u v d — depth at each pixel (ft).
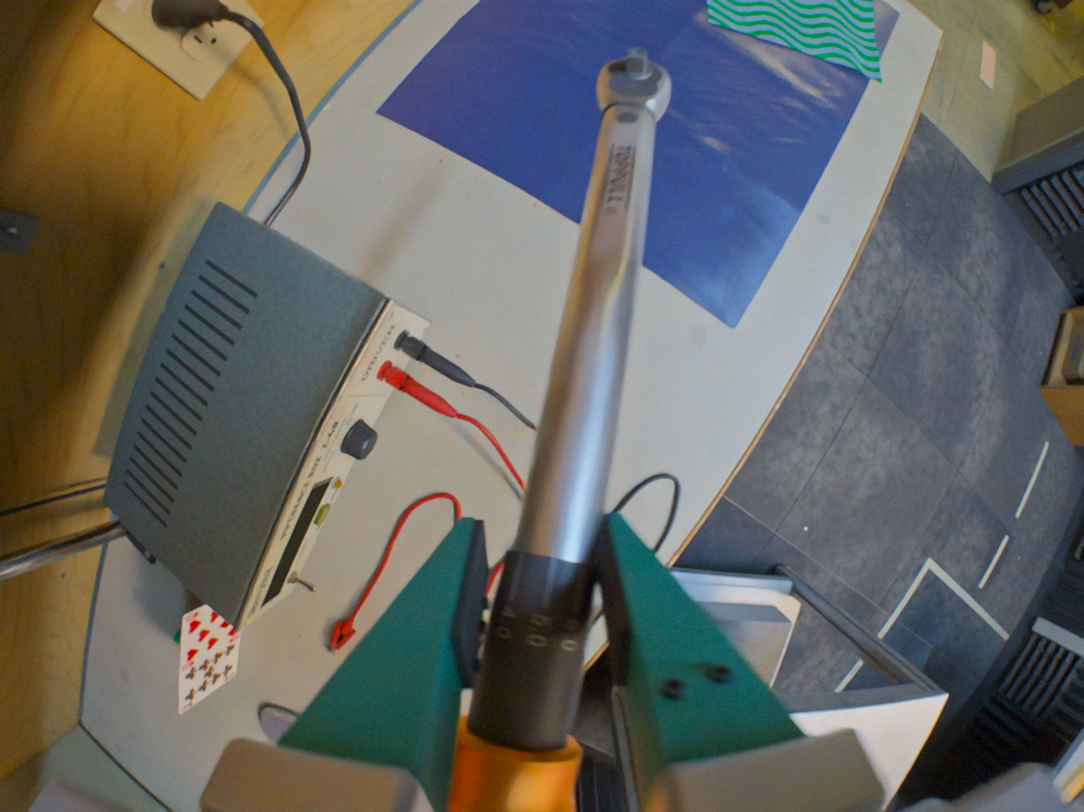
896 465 3.834
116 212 0.741
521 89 1.125
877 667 2.153
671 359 1.148
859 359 3.808
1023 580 3.823
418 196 1.148
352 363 0.854
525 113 1.128
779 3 1.078
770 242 1.125
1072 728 2.255
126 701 1.262
